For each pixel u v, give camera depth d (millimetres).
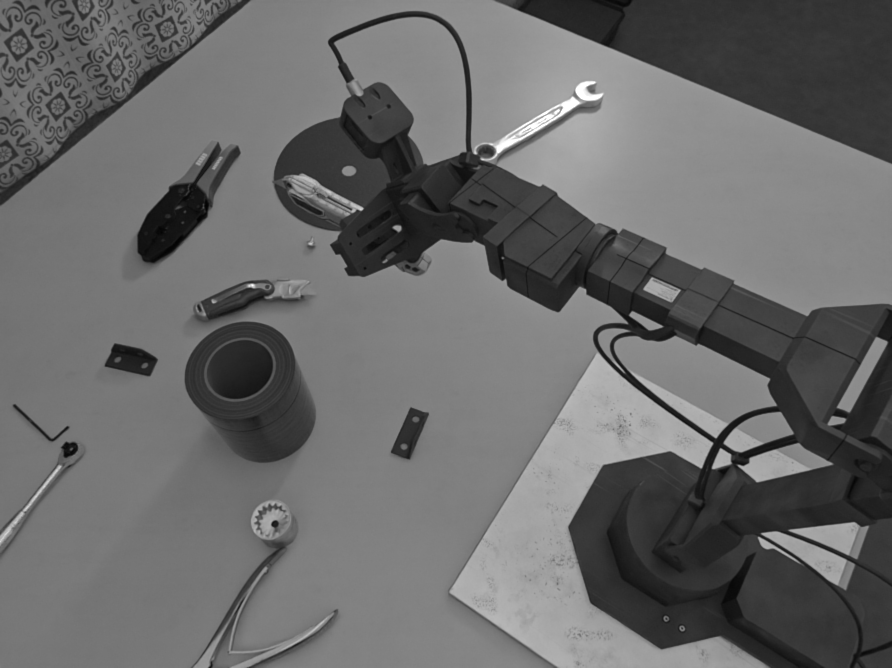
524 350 909
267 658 717
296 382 752
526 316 933
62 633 746
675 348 909
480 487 821
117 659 734
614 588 749
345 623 750
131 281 963
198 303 924
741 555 694
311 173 1053
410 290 954
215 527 800
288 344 756
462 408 870
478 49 1188
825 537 783
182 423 861
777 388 410
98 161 1069
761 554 722
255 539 793
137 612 756
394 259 604
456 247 988
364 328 925
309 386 885
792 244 989
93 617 754
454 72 1161
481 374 892
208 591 766
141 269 972
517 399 875
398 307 941
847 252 982
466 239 524
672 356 904
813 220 1009
